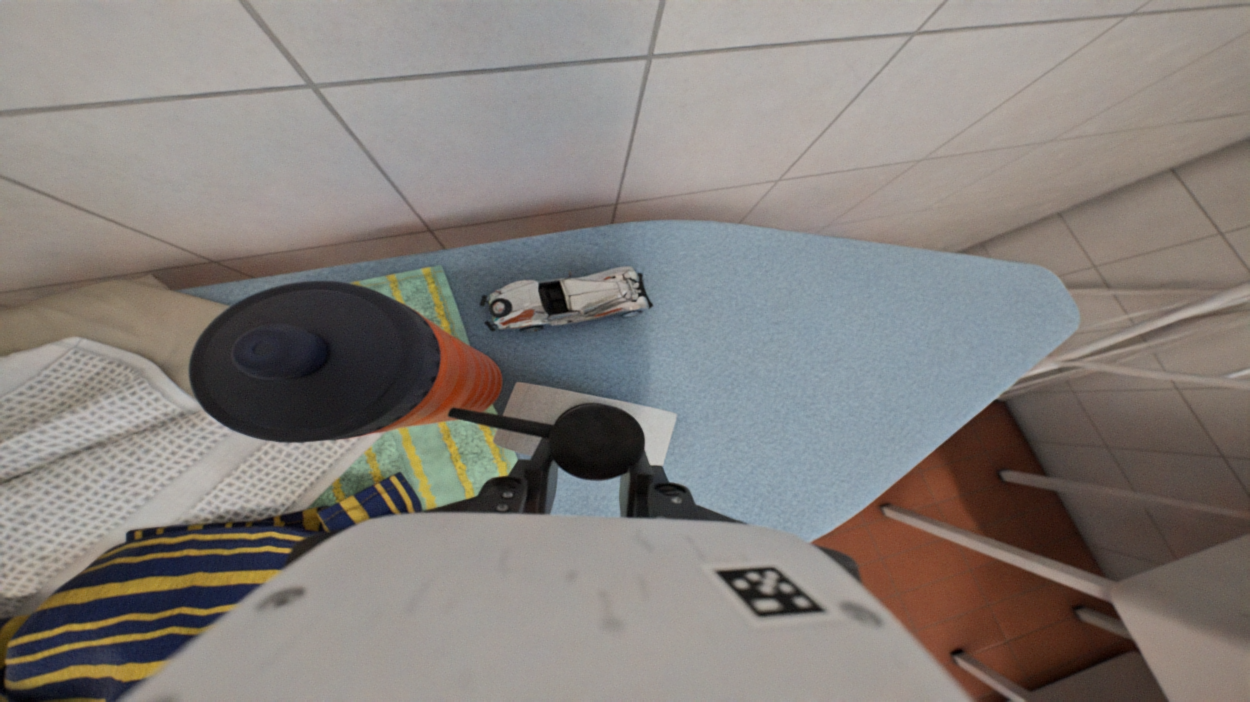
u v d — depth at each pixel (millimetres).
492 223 442
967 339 373
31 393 267
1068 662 1136
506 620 53
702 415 329
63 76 199
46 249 325
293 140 270
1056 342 383
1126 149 658
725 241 373
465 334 322
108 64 198
